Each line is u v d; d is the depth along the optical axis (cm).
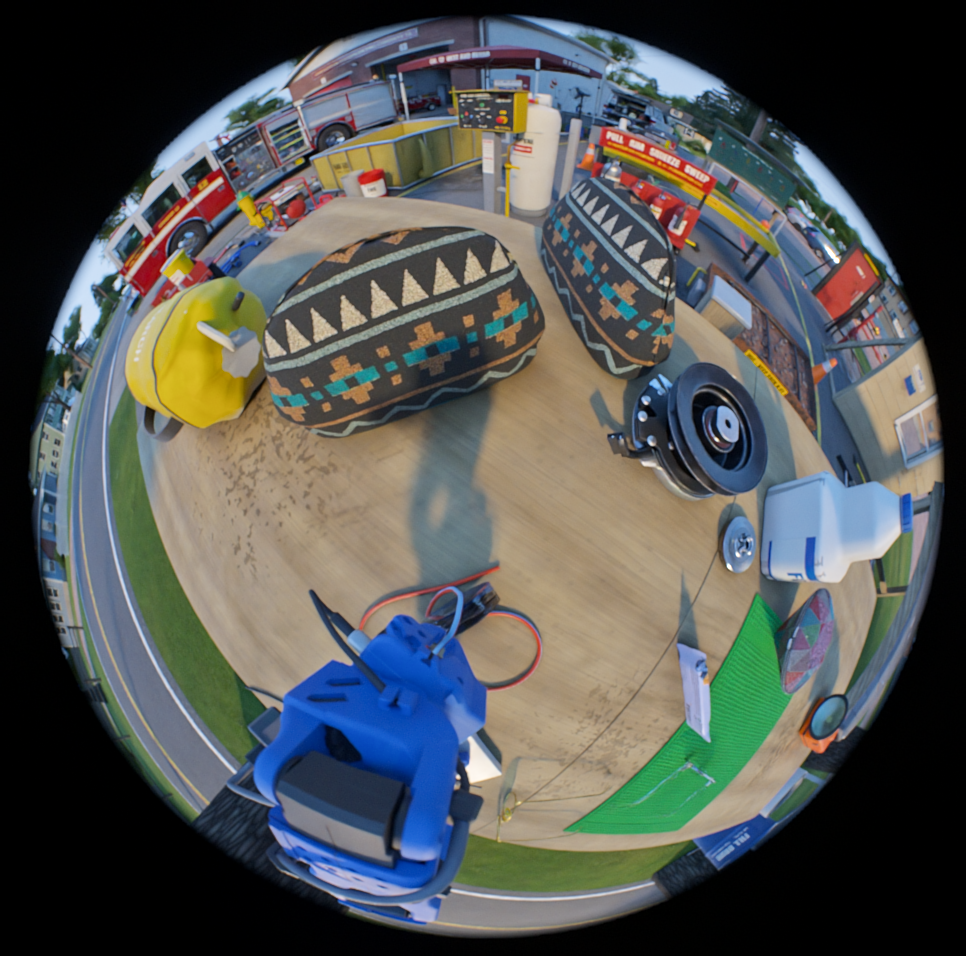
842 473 119.3
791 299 171.9
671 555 28.3
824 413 132.9
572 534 29.2
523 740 23.8
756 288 165.8
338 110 175.7
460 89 242.6
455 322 21.3
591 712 24.4
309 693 6.7
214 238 252.0
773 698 20.5
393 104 245.2
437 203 44.6
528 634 27.0
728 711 21.7
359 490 30.6
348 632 12.2
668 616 26.7
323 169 174.6
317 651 26.4
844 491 14.3
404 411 29.1
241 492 30.8
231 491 30.8
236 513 30.1
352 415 26.0
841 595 22.9
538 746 23.5
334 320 17.4
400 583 28.3
